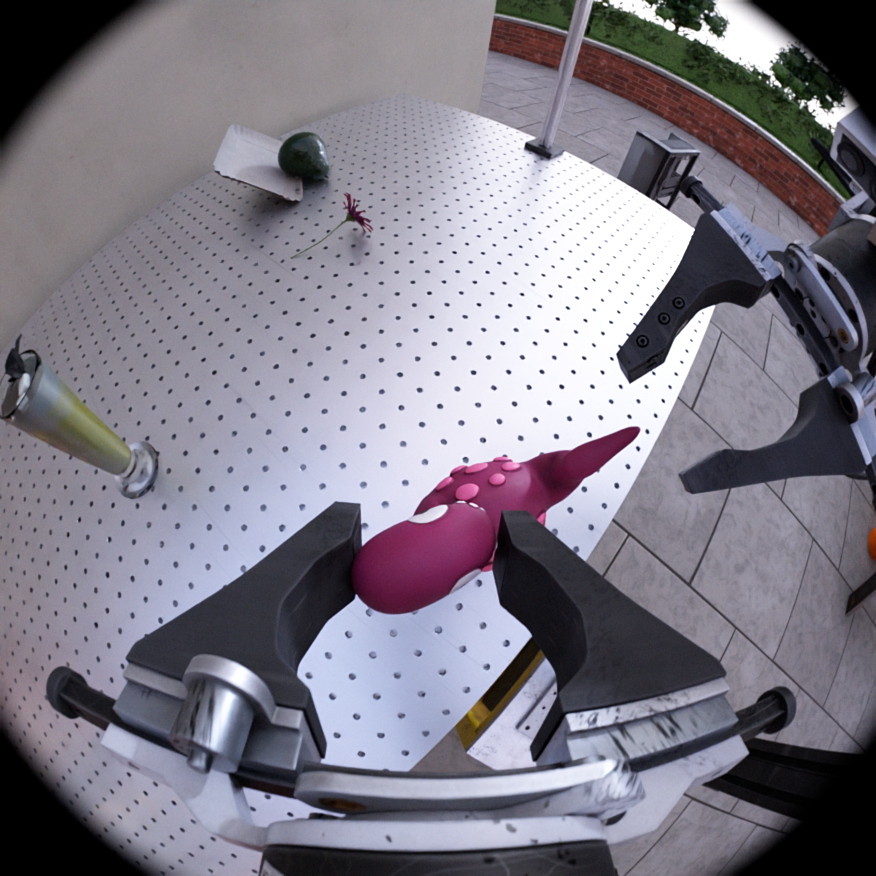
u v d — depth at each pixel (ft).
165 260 1.402
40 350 1.168
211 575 0.934
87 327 1.239
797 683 2.952
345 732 0.804
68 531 0.901
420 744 0.808
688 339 1.434
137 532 0.947
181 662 0.190
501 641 0.941
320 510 1.044
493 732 1.647
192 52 1.148
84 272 1.374
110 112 1.059
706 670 0.205
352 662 0.888
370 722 0.823
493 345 1.309
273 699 0.180
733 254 0.401
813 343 0.360
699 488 0.417
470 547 0.357
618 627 0.260
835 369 0.335
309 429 1.135
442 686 0.881
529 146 1.971
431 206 1.613
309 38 1.617
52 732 0.569
